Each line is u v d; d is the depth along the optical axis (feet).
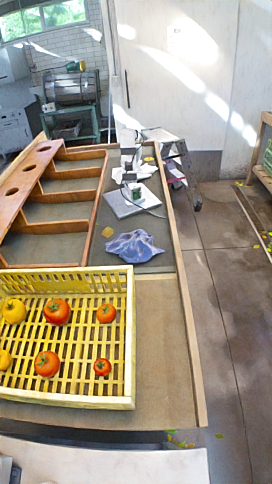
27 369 1.603
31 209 3.009
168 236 2.481
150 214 2.780
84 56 10.374
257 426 3.152
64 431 3.409
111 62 5.871
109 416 1.348
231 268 5.653
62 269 1.789
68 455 1.174
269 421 3.168
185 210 7.496
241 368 3.929
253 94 6.307
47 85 9.982
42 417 1.350
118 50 5.615
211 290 5.262
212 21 4.743
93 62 10.625
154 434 3.308
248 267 5.618
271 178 6.897
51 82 9.919
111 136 13.388
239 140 7.522
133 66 5.795
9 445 1.204
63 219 2.866
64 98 10.531
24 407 1.398
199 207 7.237
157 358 1.612
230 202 7.643
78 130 12.181
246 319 4.636
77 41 9.779
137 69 5.857
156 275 2.159
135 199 2.733
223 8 4.441
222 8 4.445
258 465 2.693
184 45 5.299
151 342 1.705
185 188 8.460
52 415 1.361
